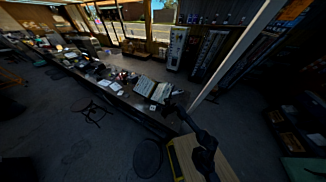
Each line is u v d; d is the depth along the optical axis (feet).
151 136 5.184
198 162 2.134
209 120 6.029
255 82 8.821
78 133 5.283
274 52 7.583
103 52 17.535
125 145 4.808
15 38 9.203
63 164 4.167
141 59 14.396
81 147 4.716
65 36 22.259
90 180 3.765
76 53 7.388
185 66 12.756
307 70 5.773
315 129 4.159
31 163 4.184
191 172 2.051
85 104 4.451
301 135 4.139
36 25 17.925
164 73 11.093
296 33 6.381
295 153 4.256
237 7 6.970
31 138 5.044
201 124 5.797
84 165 4.145
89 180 3.765
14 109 6.048
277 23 4.332
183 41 8.030
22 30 16.785
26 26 16.981
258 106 7.031
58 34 20.384
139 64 13.169
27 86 8.779
